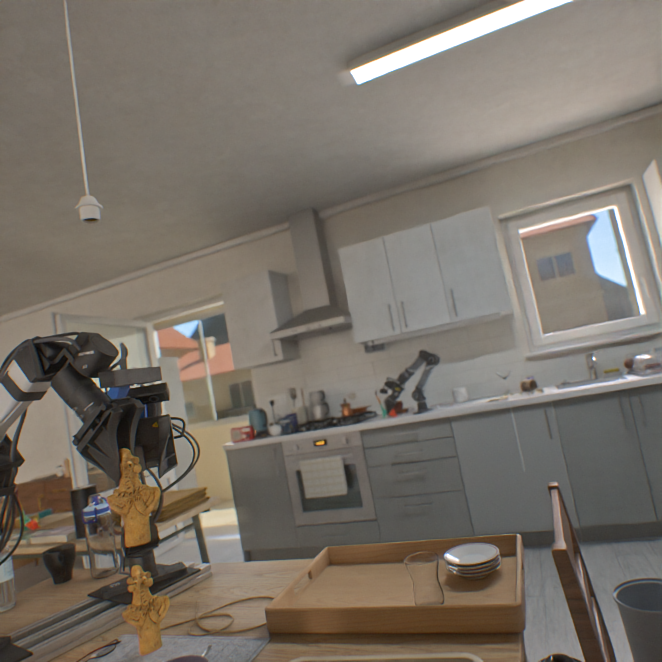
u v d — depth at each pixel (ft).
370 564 3.707
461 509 9.874
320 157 10.108
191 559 13.021
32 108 6.883
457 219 10.970
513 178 11.592
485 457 9.742
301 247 12.810
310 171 10.674
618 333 11.036
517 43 7.487
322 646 2.676
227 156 9.347
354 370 12.831
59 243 11.969
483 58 7.725
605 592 7.332
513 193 11.582
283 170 10.383
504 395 10.232
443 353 12.023
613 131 10.848
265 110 8.072
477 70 8.026
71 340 2.671
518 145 11.288
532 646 6.348
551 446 9.304
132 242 12.861
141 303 15.472
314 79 7.493
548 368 11.159
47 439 16.775
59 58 6.056
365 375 12.719
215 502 7.442
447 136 10.205
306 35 6.510
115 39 5.937
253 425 12.535
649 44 8.097
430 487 10.112
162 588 3.726
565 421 9.245
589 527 9.209
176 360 17.439
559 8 6.841
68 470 14.857
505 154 11.502
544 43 7.601
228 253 14.370
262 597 3.492
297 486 11.187
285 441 11.333
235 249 14.288
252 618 3.188
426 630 2.601
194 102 7.498
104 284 15.822
